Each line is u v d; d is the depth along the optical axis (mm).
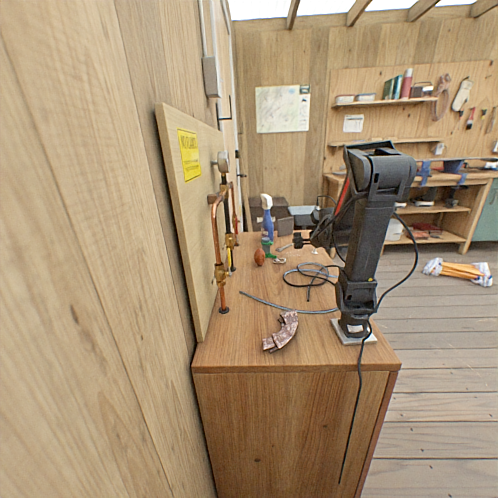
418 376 1276
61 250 189
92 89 232
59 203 189
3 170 148
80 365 205
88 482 210
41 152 175
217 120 1009
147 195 342
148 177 347
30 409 160
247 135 2637
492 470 902
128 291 284
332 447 599
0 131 147
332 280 772
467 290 1976
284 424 563
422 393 1189
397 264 2449
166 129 363
